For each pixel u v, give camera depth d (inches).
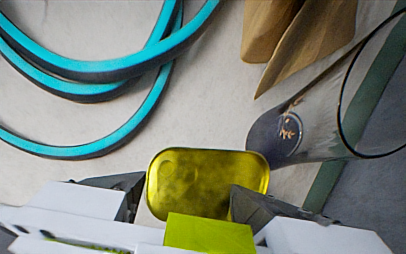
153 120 6.88
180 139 7.17
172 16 5.24
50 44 5.93
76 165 7.21
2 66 6.02
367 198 7.02
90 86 5.93
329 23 5.94
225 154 4.59
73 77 5.69
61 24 5.78
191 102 6.77
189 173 4.68
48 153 6.52
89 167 7.27
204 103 6.81
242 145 7.41
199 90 6.66
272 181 8.01
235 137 7.29
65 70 5.54
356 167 7.55
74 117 6.66
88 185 3.21
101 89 5.99
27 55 5.48
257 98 6.88
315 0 4.37
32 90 6.30
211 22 5.61
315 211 8.99
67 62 5.43
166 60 5.55
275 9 4.81
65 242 2.63
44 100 6.42
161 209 4.95
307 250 2.32
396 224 6.13
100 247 2.60
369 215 6.88
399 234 6.03
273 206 3.38
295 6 5.38
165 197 4.84
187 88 6.61
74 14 5.73
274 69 5.70
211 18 5.47
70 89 5.93
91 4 5.68
